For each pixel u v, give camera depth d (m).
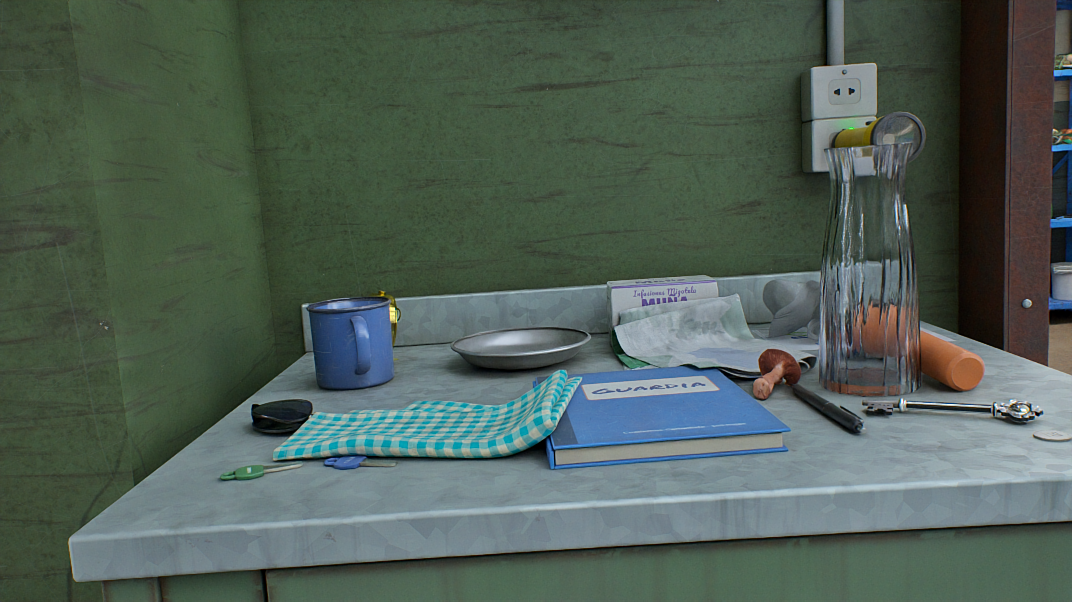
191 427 0.820
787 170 1.065
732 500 0.526
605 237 1.076
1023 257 0.976
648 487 0.544
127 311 0.709
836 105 1.015
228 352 0.928
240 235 0.989
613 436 0.600
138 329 0.726
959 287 1.082
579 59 1.046
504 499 0.540
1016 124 0.955
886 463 0.561
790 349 0.842
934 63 1.048
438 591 0.544
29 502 0.704
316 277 1.082
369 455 0.636
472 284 1.083
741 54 1.046
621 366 0.887
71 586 0.714
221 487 0.598
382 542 0.529
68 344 0.686
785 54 1.046
